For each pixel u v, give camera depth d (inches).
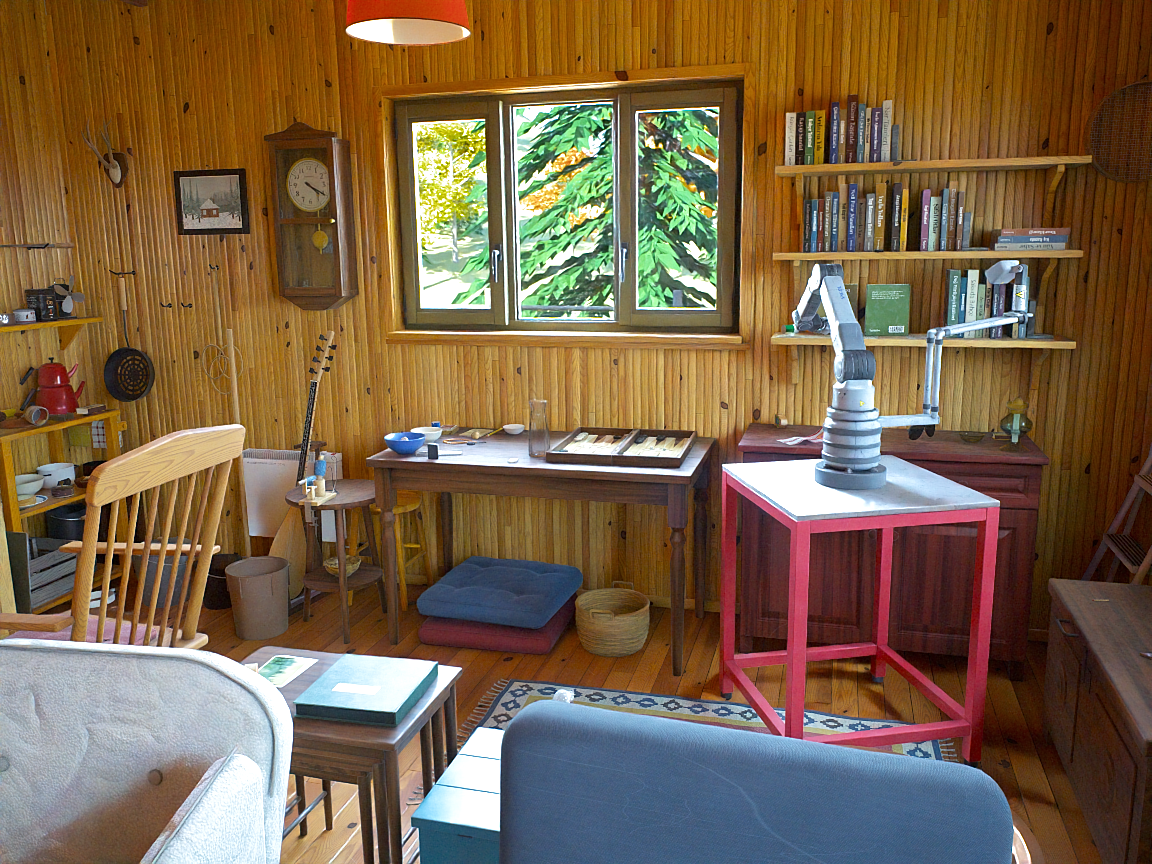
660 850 49.94
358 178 155.79
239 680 59.47
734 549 119.53
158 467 87.99
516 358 154.24
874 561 128.69
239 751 58.82
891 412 139.90
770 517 131.68
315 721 78.19
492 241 153.49
